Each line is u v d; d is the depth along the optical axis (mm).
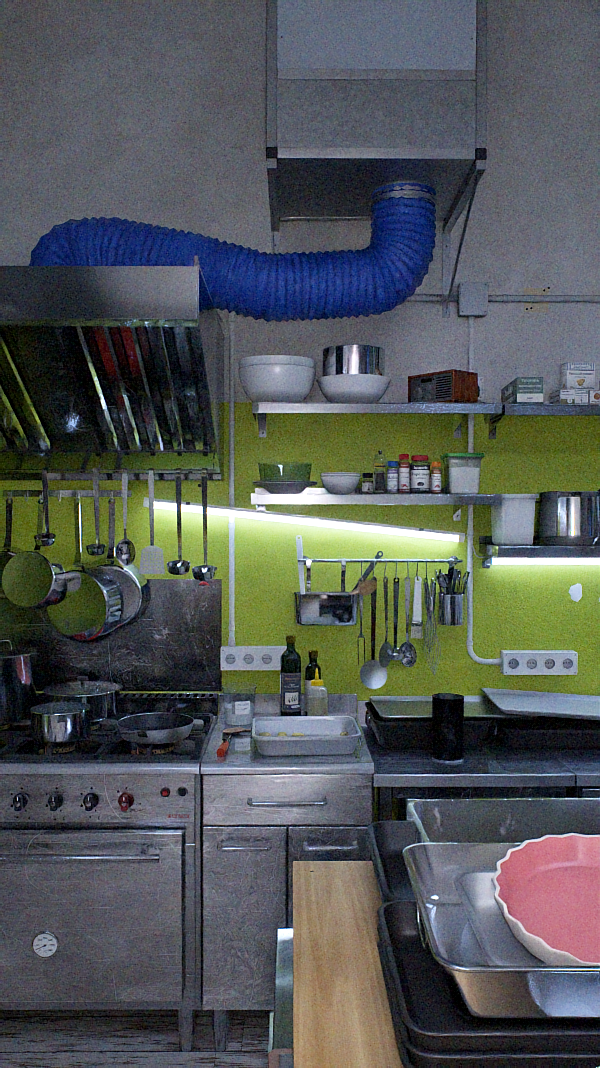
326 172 2770
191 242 2739
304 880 1552
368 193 2949
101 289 2355
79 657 3274
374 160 2669
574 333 3266
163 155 3235
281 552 3274
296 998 1172
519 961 1068
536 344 3265
